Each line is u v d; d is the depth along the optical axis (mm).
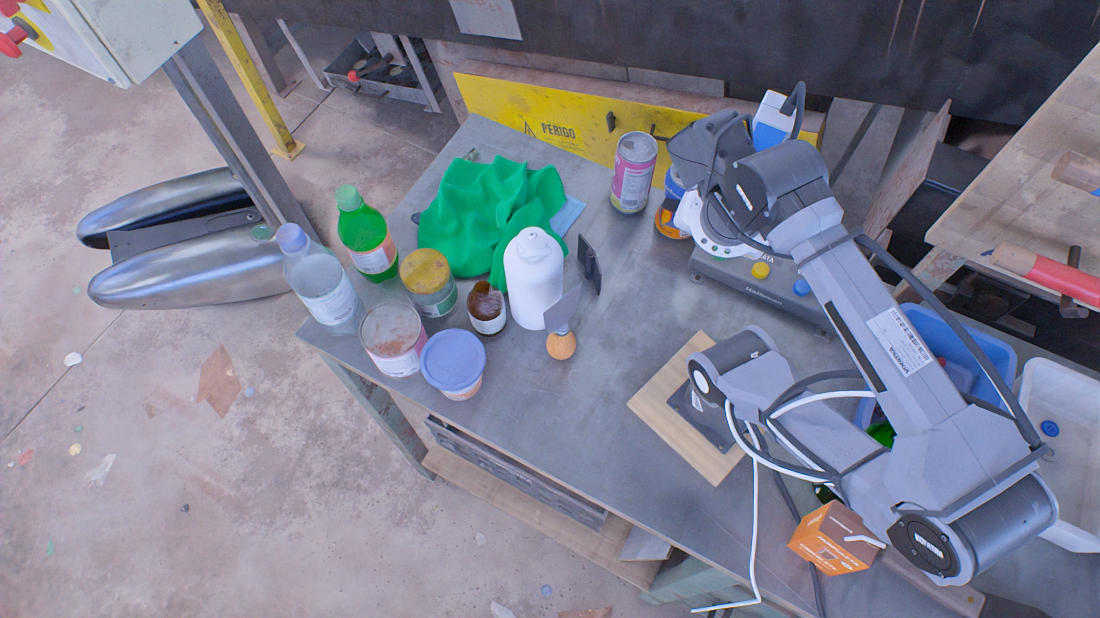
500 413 799
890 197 1140
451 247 905
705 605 1204
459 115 1859
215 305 1841
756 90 1391
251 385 1726
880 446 526
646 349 840
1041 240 648
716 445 763
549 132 1616
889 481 432
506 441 782
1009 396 413
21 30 812
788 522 737
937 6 954
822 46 1099
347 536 1543
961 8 940
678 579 998
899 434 432
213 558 1518
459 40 1541
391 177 2061
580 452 776
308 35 2380
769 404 597
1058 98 529
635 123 1440
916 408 412
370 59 2077
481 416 797
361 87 1961
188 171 2075
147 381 1731
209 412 1690
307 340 846
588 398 808
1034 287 998
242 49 1751
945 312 429
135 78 836
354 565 1512
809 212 444
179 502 1580
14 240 1949
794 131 566
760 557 719
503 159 975
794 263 862
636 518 739
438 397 809
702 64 1253
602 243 918
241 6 1883
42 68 2305
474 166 982
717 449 764
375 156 2102
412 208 947
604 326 856
